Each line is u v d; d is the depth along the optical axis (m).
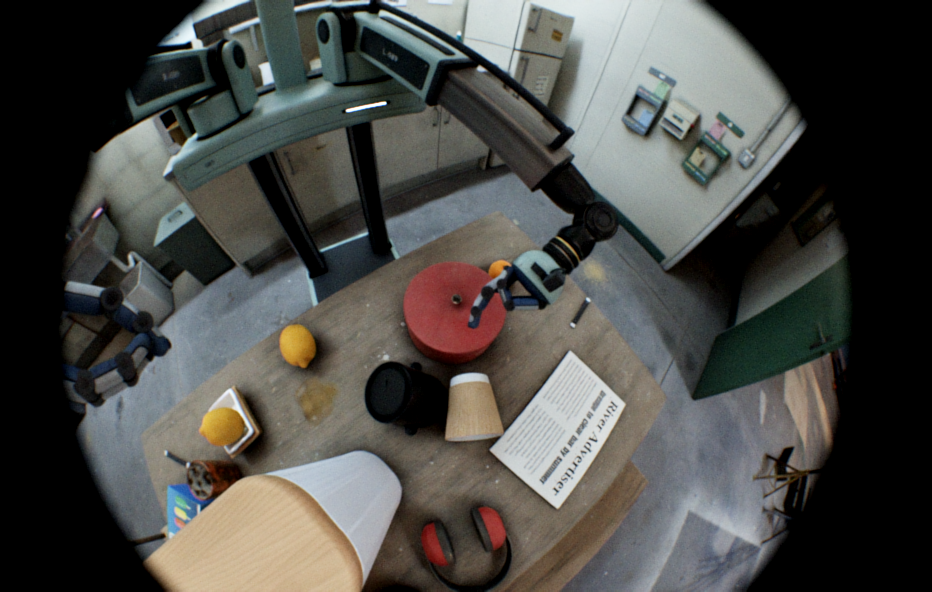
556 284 0.299
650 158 1.393
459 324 0.458
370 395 0.405
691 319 1.599
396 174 1.545
